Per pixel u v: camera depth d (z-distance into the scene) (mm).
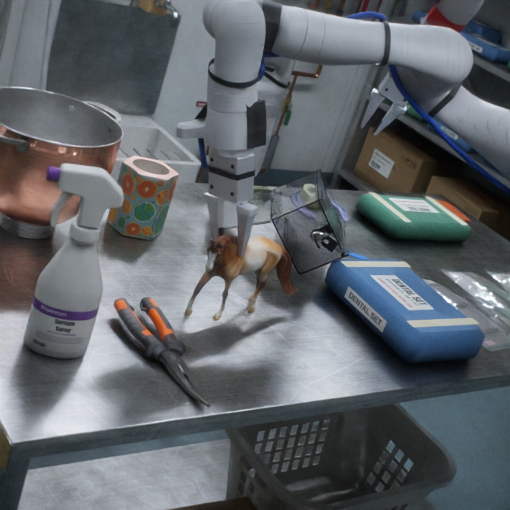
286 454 2358
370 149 4672
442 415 3178
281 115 4400
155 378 1219
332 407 1327
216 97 1247
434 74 1297
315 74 4375
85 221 1121
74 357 1197
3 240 1425
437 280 1826
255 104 1262
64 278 1140
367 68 4612
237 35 1192
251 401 1241
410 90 1351
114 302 1316
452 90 1340
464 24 1707
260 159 2016
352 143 4707
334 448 2308
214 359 1307
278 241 1754
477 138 1373
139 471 2124
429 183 4389
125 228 1563
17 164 1331
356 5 4366
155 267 1502
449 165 4540
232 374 1286
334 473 2329
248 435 2106
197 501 2094
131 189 1538
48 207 1381
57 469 2046
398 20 4422
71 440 1074
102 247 1507
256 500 1945
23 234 1449
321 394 1312
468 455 3001
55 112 1524
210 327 1384
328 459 2312
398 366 1458
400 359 1481
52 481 2007
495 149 1364
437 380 1456
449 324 1507
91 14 3655
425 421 3108
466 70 1314
